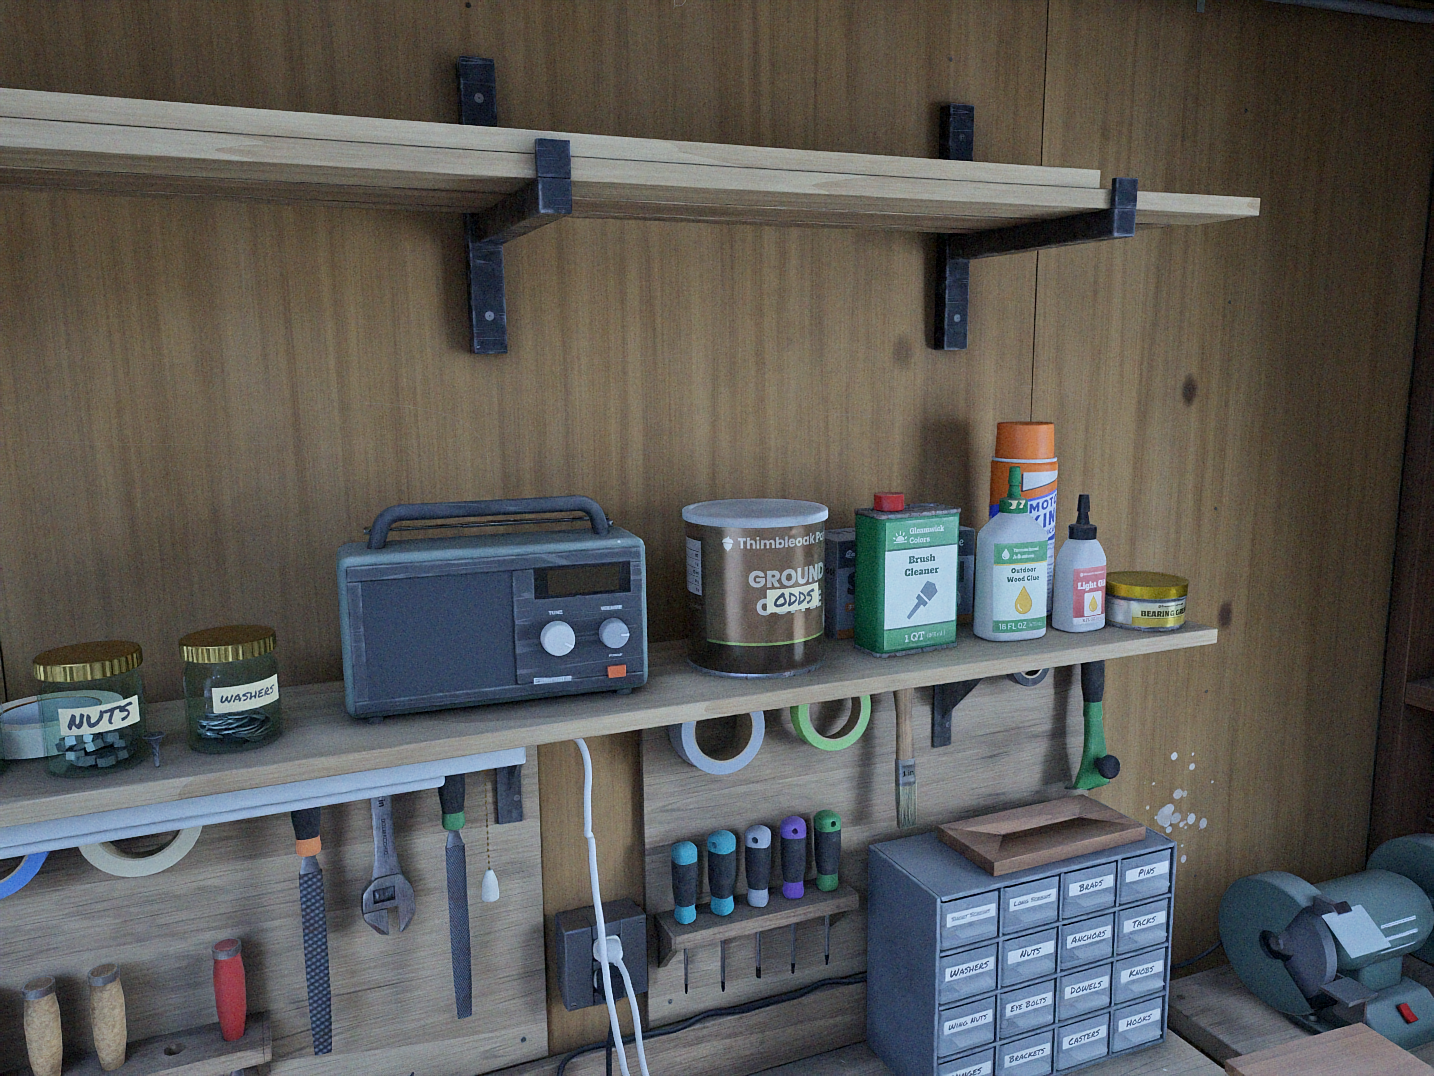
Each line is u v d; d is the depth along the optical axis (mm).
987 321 1447
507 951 1298
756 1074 1440
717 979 1421
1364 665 1850
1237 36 1539
